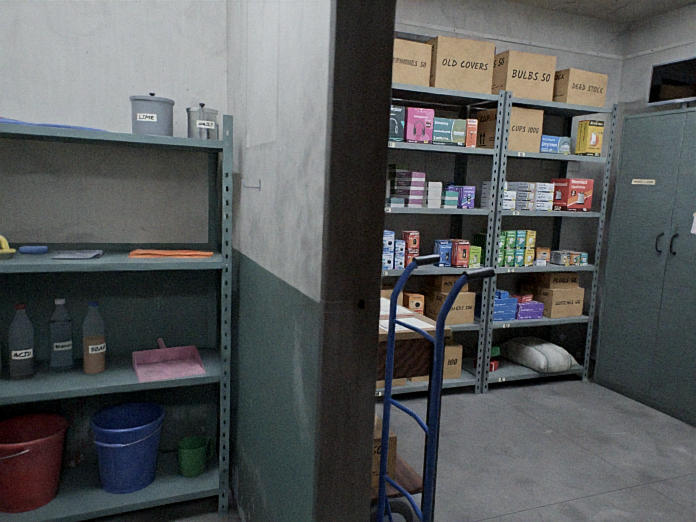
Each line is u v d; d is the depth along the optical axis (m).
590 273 4.340
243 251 2.003
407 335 1.962
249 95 1.861
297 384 1.389
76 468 2.234
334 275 1.175
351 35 1.111
